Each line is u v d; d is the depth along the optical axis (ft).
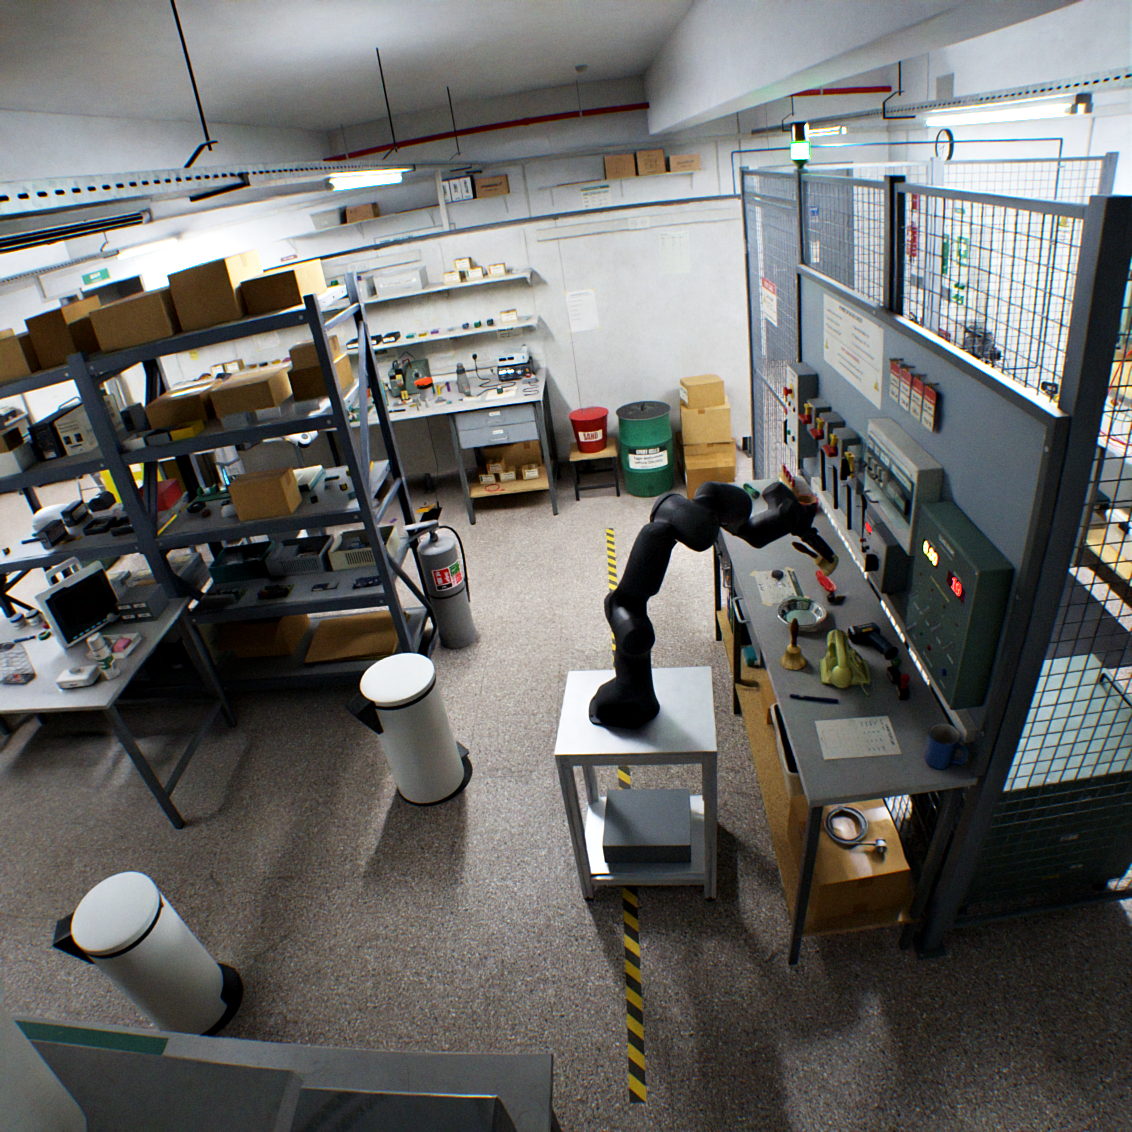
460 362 17.504
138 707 12.826
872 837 6.938
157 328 9.352
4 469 10.376
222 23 7.648
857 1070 6.034
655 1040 6.682
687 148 21.837
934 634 5.635
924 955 6.877
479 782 10.206
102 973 7.917
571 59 15.873
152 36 7.429
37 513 12.177
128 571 13.088
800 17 5.924
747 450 18.813
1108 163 11.321
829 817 7.206
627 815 8.305
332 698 12.330
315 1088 3.296
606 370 17.579
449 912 8.381
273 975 7.805
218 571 12.203
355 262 16.210
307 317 8.918
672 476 17.265
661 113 17.682
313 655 12.472
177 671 12.816
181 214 13.938
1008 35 13.656
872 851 6.793
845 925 6.799
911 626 6.039
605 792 9.722
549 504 17.676
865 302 6.900
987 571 4.724
